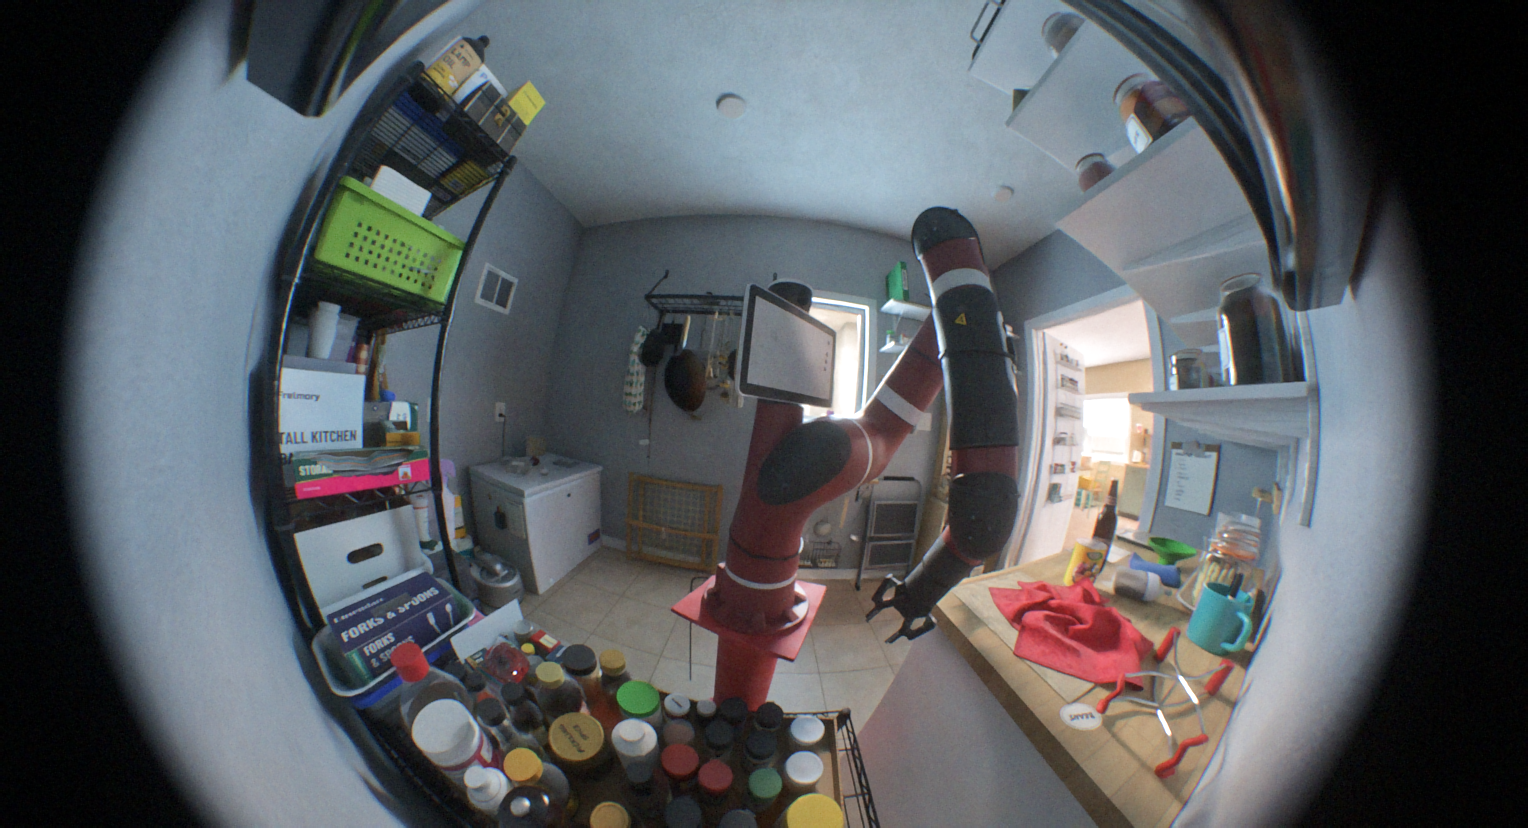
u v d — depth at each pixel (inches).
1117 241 5.62
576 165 46.04
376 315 11.99
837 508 70.09
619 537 73.07
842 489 15.11
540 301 65.49
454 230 29.72
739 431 71.95
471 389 45.09
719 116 36.68
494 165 15.32
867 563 63.19
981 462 8.31
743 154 48.20
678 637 41.74
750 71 25.39
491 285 45.43
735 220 73.55
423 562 12.16
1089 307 31.15
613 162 47.93
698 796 5.17
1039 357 52.36
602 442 73.93
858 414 20.21
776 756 8.36
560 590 45.71
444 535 13.95
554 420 75.08
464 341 41.08
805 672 34.44
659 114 35.02
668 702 10.91
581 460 74.23
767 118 36.75
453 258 14.08
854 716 23.17
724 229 73.64
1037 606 9.30
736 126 39.48
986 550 7.66
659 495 70.04
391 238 7.27
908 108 26.58
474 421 46.59
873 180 49.77
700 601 17.41
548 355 74.05
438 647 6.10
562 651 12.39
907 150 37.08
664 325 71.28
